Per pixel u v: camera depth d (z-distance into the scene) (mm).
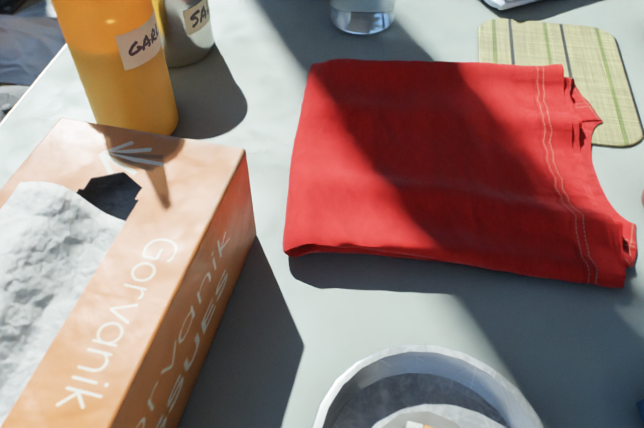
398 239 351
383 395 299
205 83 484
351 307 340
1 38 1023
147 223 285
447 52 513
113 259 270
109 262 269
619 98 467
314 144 423
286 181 409
